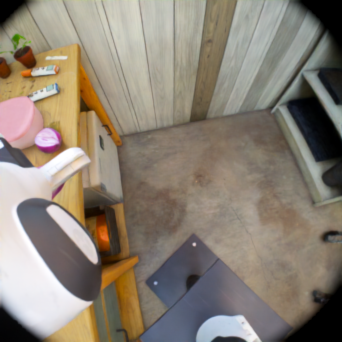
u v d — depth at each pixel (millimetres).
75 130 561
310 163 1267
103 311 528
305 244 1183
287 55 1039
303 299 1053
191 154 1467
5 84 662
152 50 885
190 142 1505
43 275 121
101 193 1041
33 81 650
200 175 1401
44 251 128
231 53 979
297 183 1340
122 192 1383
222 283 530
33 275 116
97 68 916
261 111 1581
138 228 1287
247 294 513
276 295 1083
